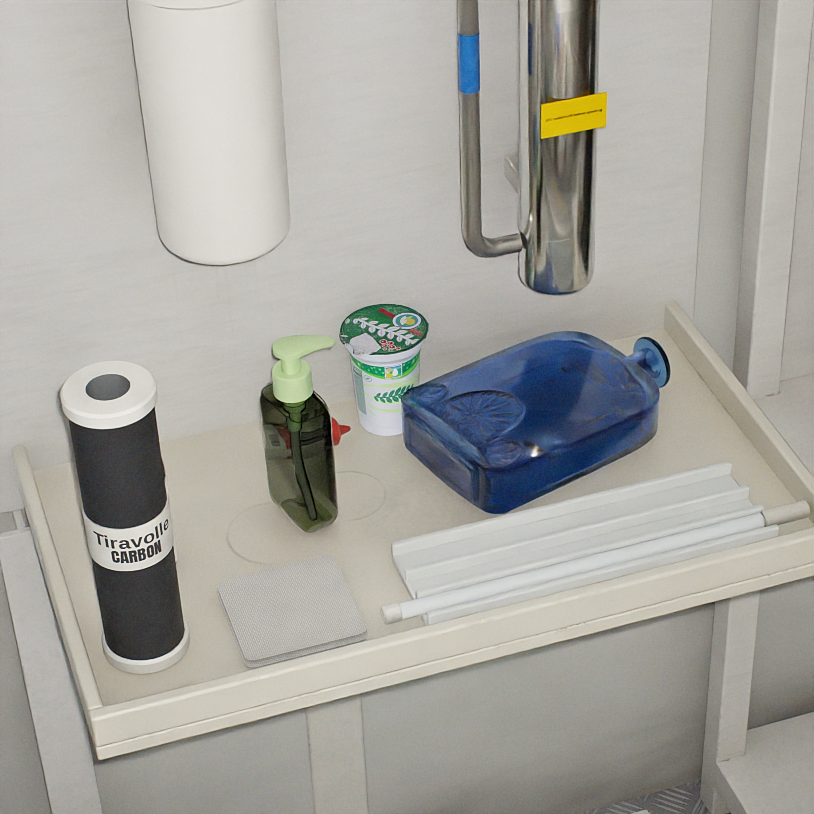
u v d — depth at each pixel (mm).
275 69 1526
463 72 1610
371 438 1816
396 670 1585
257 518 1735
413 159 1737
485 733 2204
